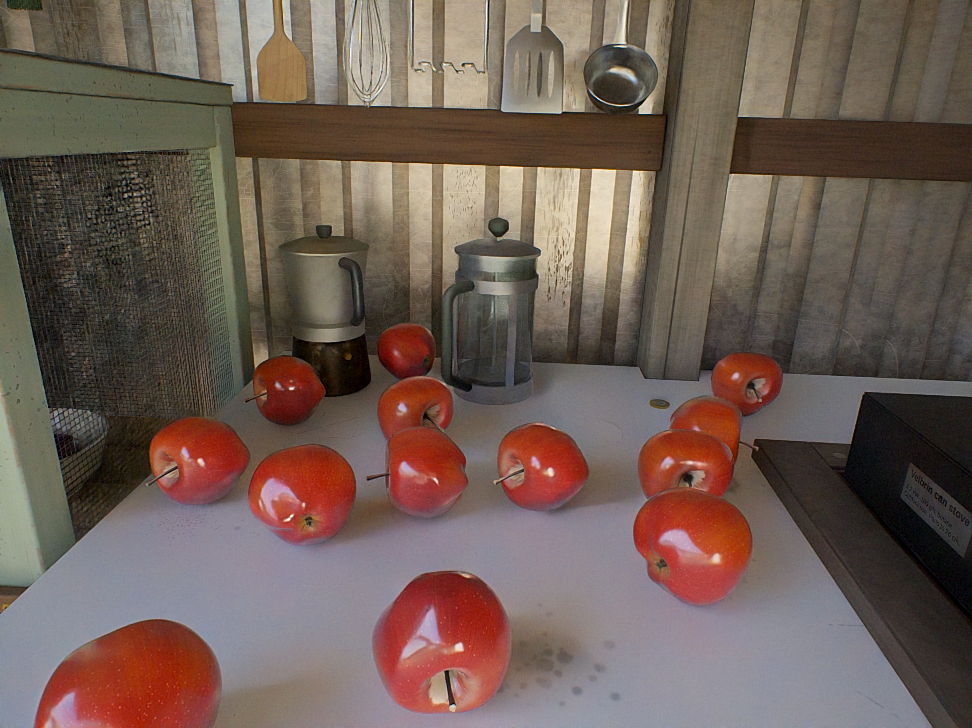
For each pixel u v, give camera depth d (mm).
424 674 335
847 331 954
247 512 544
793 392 839
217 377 802
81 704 281
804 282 911
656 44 821
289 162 891
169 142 649
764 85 830
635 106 744
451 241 915
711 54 740
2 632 410
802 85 850
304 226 920
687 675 393
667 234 808
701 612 446
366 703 367
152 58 870
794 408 789
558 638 419
